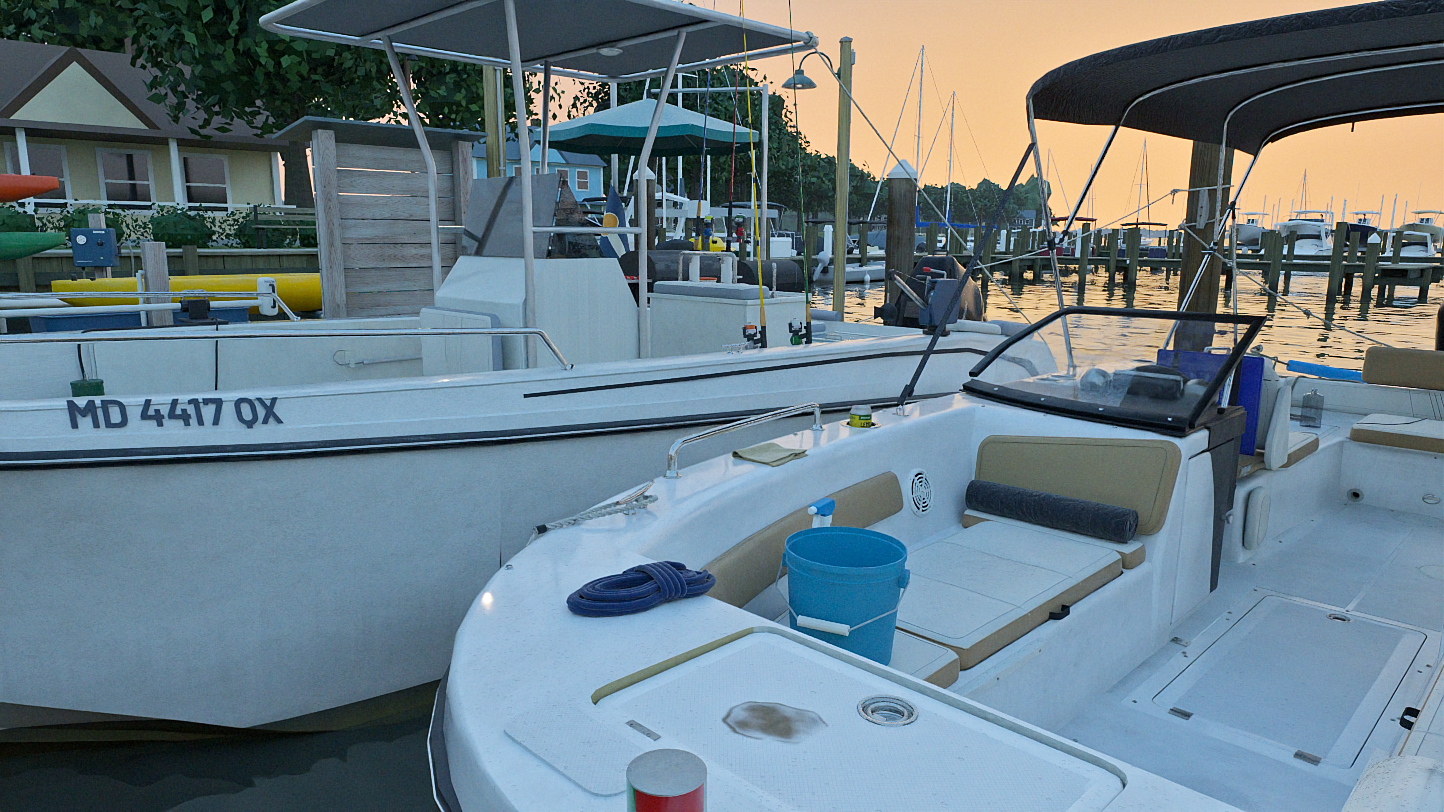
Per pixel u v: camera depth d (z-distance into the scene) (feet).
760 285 12.713
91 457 7.146
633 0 11.142
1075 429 9.386
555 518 9.669
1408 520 13.103
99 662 7.898
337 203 16.708
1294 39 9.332
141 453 7.307
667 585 4.398
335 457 8.147
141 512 7.579
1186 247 21.179
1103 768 3.149
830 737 3.311
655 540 5.642
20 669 7.691
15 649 7.638
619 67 16.267
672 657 3.857
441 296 13.755
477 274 13.437
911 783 3.037
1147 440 8.713
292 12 11.858
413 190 17.992
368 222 17.454
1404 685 8.286
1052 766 3.145
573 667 3.756
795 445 8.134
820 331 20.679
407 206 17.952
